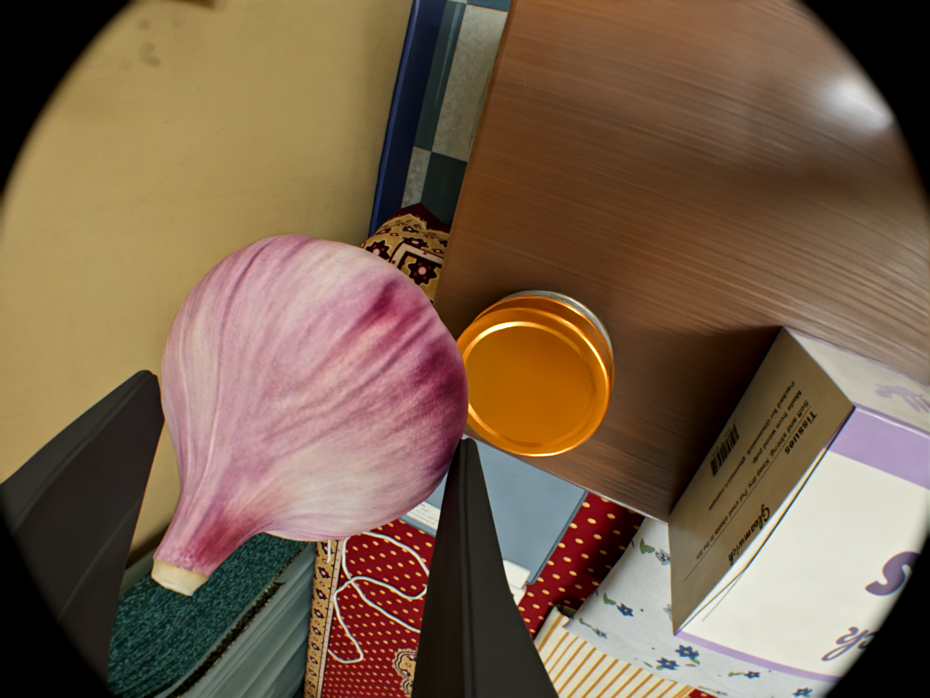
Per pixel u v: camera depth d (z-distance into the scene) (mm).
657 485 213
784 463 129
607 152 165
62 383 422
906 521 108
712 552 154
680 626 154
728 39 135
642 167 163
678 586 171
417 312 70
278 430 61
